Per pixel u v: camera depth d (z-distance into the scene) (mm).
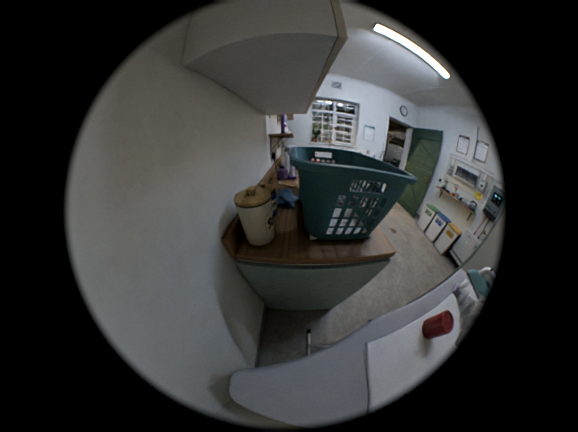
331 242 385
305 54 108
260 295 576
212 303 232
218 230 309
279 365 116
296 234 427
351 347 129
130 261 66
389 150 5648
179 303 133
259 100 394
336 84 1287
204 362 104
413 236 1347
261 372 97
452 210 804
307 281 398
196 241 218
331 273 354
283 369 106
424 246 1116
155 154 106
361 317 671
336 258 330
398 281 848
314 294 503
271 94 337
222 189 326
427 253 995
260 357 466
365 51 400
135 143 66
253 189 313
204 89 155
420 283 706
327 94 1446
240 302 400
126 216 69
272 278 400
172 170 148
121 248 56
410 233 1418
